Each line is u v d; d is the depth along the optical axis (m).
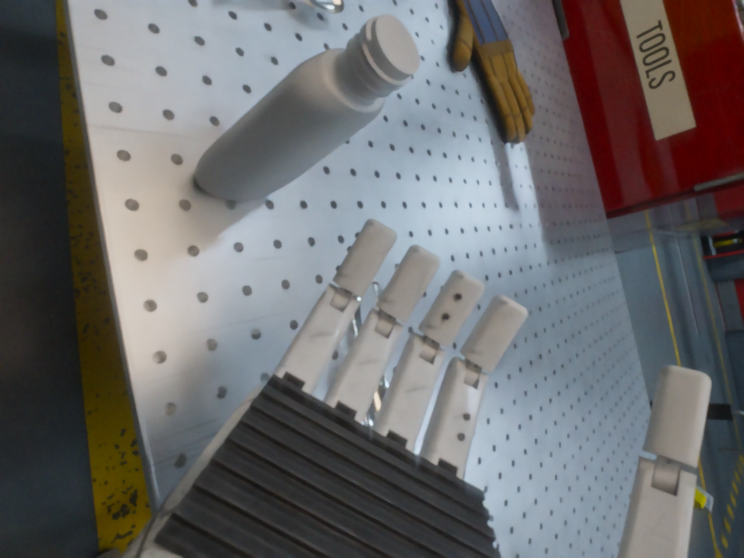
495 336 0.153
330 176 0.282
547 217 0.527
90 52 0.190
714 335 6.094
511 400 0.389
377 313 0.157
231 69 0.242
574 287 0.548
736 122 0.620
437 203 0.363
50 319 0.752
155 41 0.213
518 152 0.502
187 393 0.194
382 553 0.078
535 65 0.602
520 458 0.382
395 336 0.152
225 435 0.093
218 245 0.218
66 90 0.834
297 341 0.138
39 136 0.789
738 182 0.641
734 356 6.812
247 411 0.096
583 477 0.467
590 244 0.624
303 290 0.250
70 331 0.770
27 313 0.730
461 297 0.151
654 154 0.705
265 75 0.259
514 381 0.399
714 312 6.506
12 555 0.656
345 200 0.287
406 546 0.084
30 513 0.682
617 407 0.581
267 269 0.235
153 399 0.183
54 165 0.799
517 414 0.392
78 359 0.771
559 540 0.406
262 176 0.197
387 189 0.320
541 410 0.428
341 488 0.087
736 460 5.636
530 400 0.414
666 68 0.683
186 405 0.193
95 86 0.189
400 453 0.113
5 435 0.680
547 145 0.574
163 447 0.183
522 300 0.440
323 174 0.278
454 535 0.093
